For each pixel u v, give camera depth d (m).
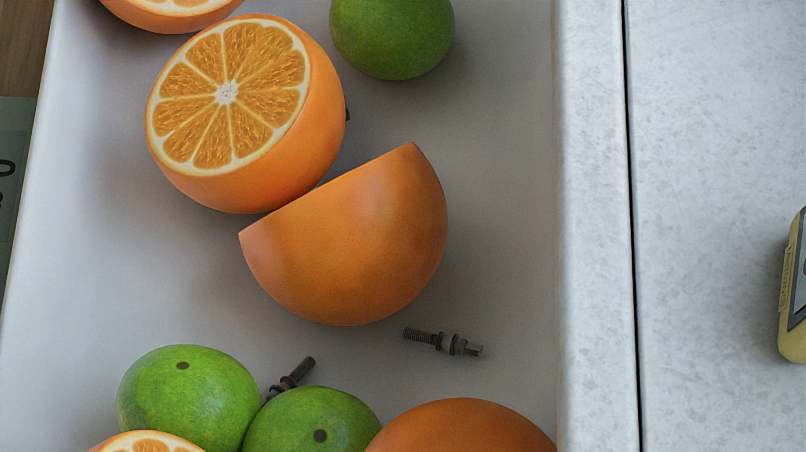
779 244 0.769
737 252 0.767
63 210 0.976
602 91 0.810
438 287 0.979
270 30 0.968
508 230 0.996
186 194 0.966
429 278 0.931
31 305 0.932
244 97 0.954
